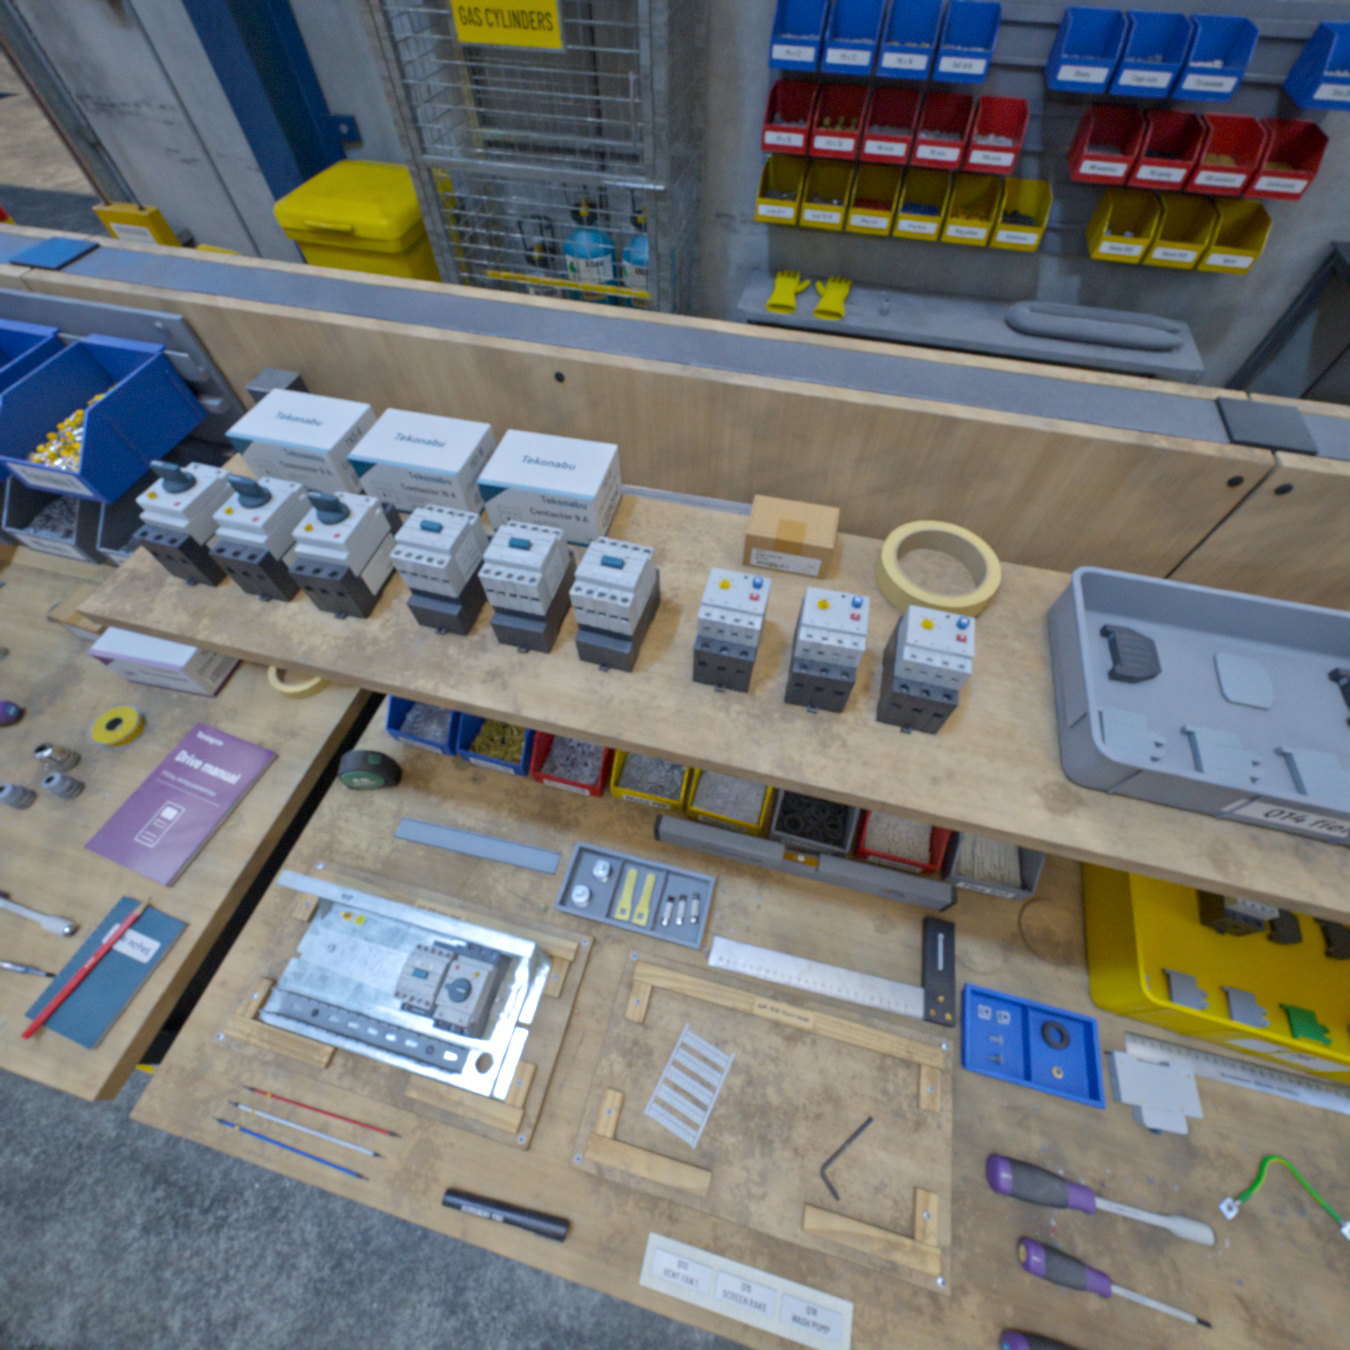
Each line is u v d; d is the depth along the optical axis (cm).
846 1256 61.8
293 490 50.5
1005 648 50.1
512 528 46.3
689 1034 72.2
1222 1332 59.7
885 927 80.2
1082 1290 60.1
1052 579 54.3
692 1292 61.0
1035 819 42.1
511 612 47.7
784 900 82.0
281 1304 124.2
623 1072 70.4
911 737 45.6
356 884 80.8
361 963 75.4
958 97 187.1
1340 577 54.1
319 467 56.3
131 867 83.1
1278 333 212.2
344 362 62.6
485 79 215.6
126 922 78.9
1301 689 47.6
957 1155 67.2
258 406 58.3
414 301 61.5
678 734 45.7
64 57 244.3
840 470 58.2
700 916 80.6
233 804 88.5
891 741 45.4
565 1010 73.8
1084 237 208.4
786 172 213.0
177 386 66.5
